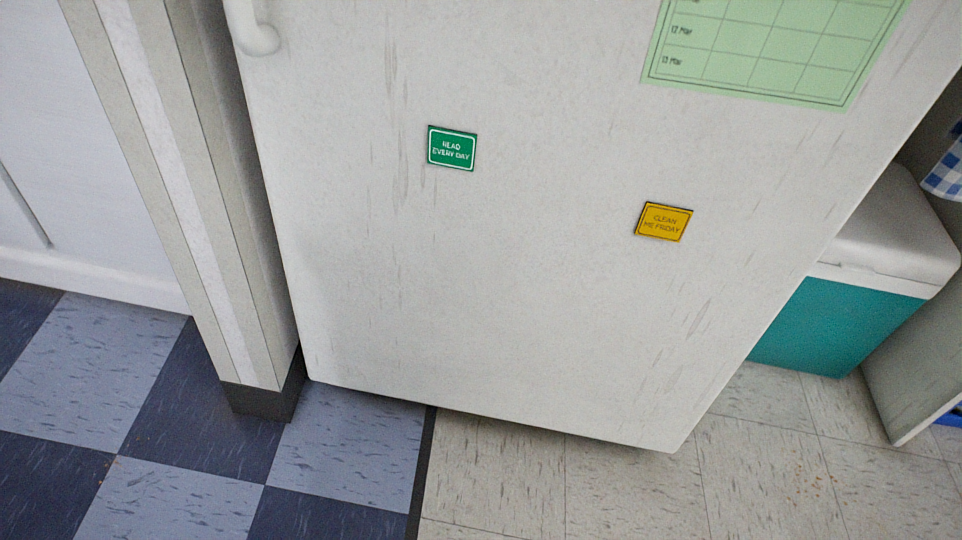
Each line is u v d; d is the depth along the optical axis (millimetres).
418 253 724
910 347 1148
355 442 1042
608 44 501
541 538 972
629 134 560
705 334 749
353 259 751
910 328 1155
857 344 1165
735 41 483
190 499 948
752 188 582
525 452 1067
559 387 886
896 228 1030
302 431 1044
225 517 937
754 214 604
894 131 517
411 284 768
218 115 632
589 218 642
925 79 481
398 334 853
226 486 968
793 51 481
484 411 971
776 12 462
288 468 998
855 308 1094
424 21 512
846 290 1065
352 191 668
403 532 953
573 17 490
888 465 1136
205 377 1090
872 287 1048
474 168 618
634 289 710
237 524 932
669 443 952
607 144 572
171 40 533
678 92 522
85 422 1009
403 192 657
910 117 506
